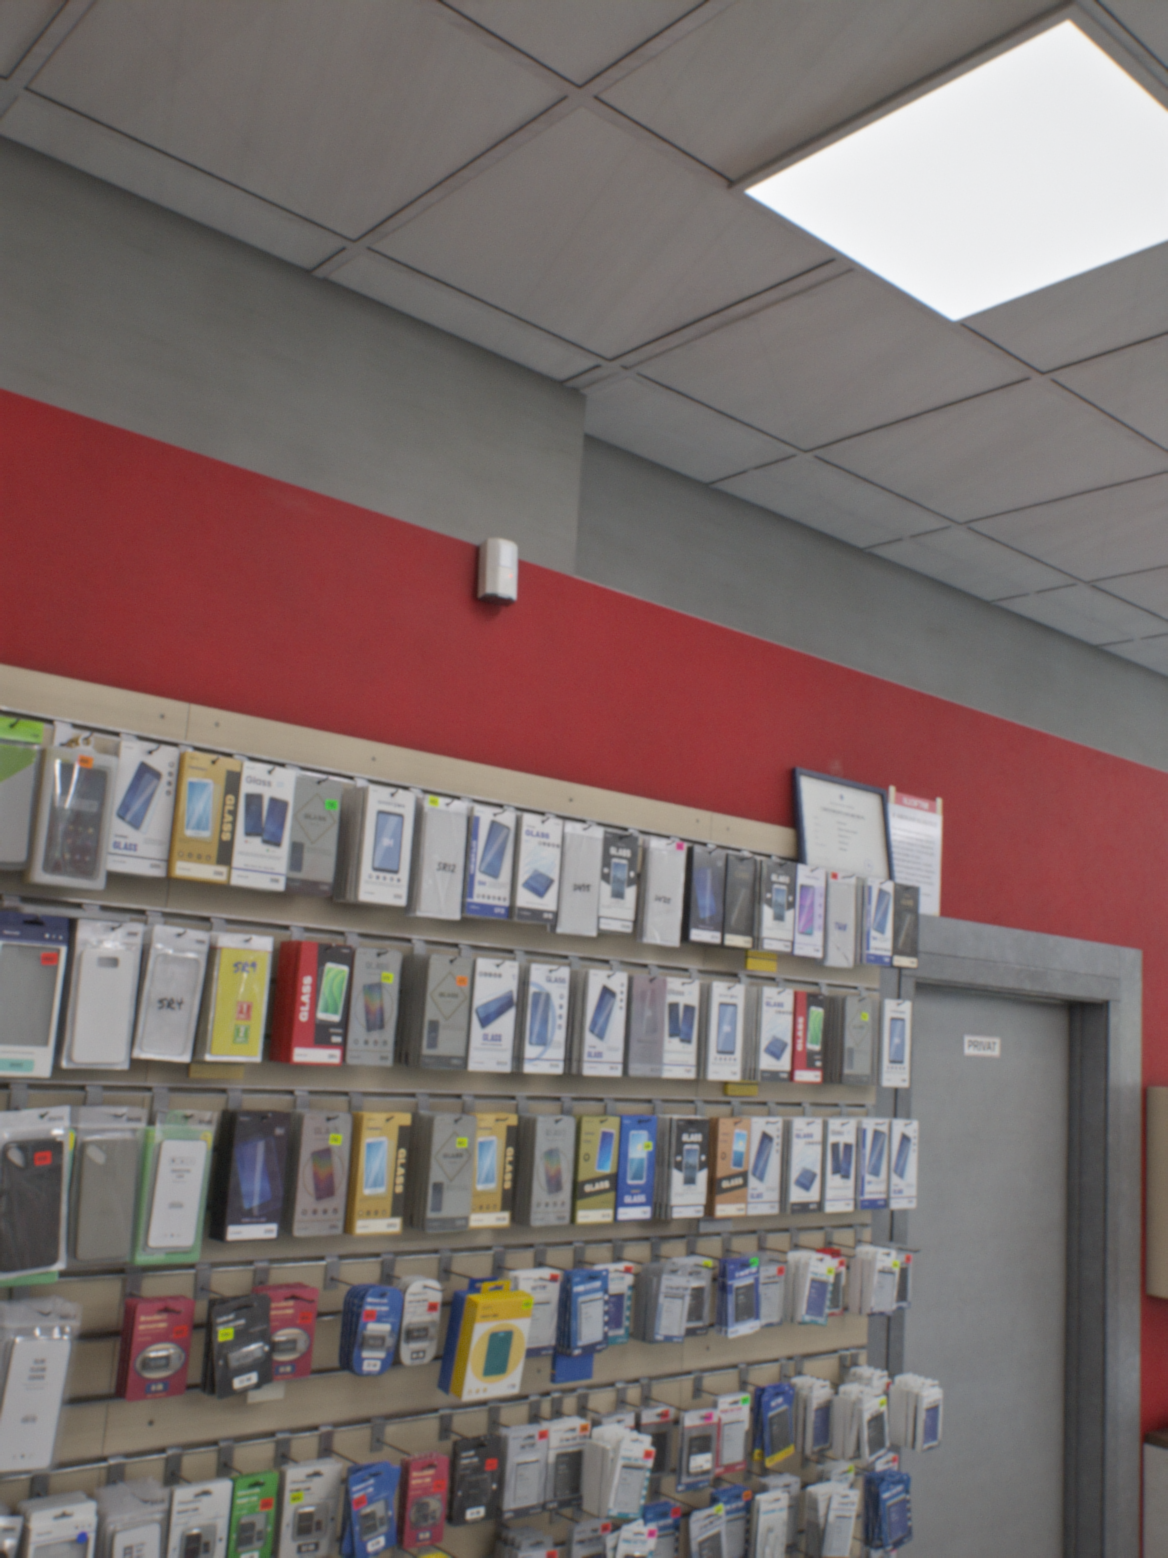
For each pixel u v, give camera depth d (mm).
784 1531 2698
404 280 2605
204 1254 2149
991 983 3554
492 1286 2311
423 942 2457
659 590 3346
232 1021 2105
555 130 2134
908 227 2301
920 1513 3383
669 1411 2600
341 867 2313
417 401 2734
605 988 2585
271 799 2176
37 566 2088
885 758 3367
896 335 2681
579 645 2766
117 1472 2035
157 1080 2123
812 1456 2981
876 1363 3159
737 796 3024
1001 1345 3648
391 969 2306
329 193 2342
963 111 2005
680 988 2727
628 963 2774
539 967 2498
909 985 3337
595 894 2587
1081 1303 3828
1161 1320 3977
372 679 2450
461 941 2503
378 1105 2367
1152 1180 3969
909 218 2275
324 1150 2200
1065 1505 3763
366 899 2271
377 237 2462
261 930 2253
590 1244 2646
